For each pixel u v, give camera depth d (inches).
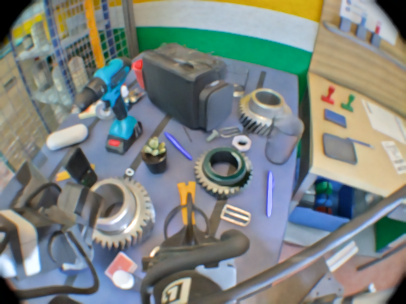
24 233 5.13
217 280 6.32
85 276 13.82
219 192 18.40
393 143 22.03
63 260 7.05
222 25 32.62
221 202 18.77
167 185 19.87
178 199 18.97
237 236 2.34
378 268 39.02
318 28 25.84
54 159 21.70
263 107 22.18
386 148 21.30
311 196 41.25
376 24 17.46
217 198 19.02
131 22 35.21
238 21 31.00
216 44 36.12
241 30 32.20
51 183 9.53
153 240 16.48
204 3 30.04
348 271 40.93
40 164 21.18
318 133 22.48
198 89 20.32
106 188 16.48
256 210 18.26
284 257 46.05
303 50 30.48
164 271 2.90
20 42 33.72
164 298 5.52
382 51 19.74
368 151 20.89
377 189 17.81
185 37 36.87
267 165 21.35
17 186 17.05
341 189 42.17
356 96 29.00
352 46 24.61
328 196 38.64
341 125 23.24
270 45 32.44
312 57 30.05
